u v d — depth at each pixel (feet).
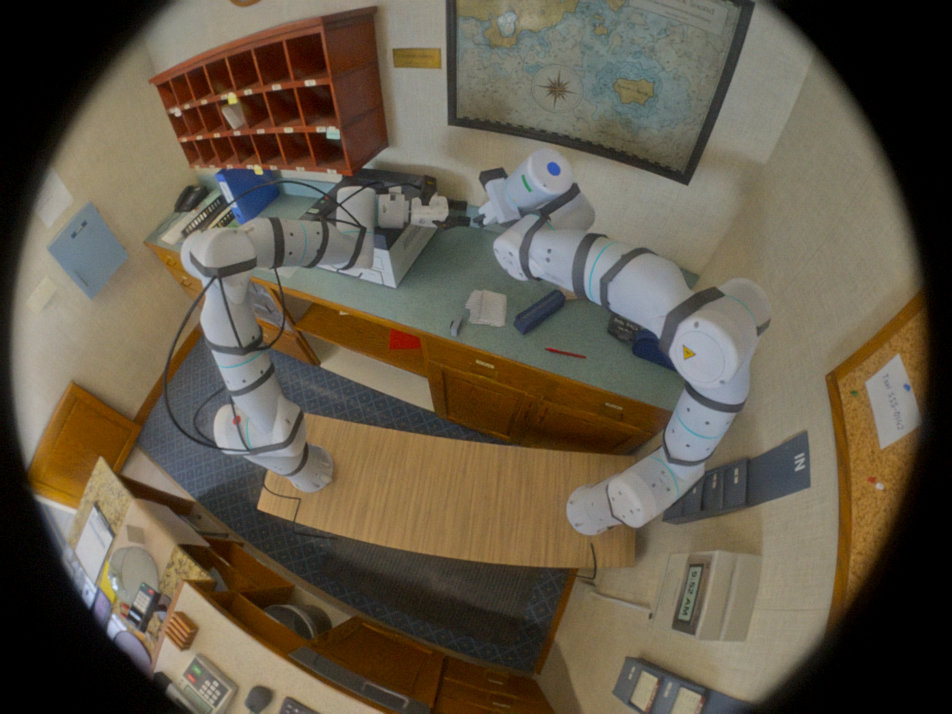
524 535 2.936
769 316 1.229
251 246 1.601
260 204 4.878
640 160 2.947
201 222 4.888
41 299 2.811
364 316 3.782
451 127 3.504
